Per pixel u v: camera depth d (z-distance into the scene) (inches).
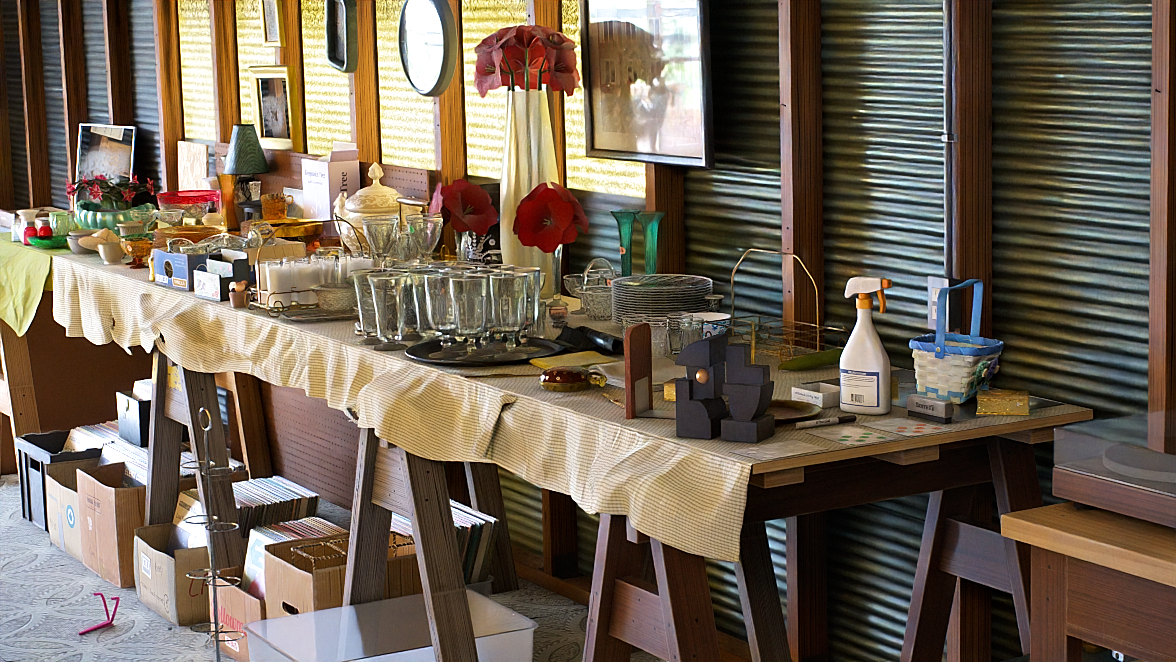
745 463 159.39
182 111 355.85
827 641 219.38
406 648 223.23
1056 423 172.96
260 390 324.40
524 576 264.98
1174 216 169.96
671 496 162.19
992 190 191.94
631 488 164.56
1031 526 146.49
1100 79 179.27
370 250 241.92
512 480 273.28
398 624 222.44
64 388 335.96
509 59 245.11
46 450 302.69
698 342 166.42
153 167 370.84
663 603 163.87
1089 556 142.01
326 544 223.79
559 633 242.78
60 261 292.11
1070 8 181.61
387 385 202.51
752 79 220.77
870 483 177.05
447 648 197.45
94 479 268.95
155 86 366.68
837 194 211.01
